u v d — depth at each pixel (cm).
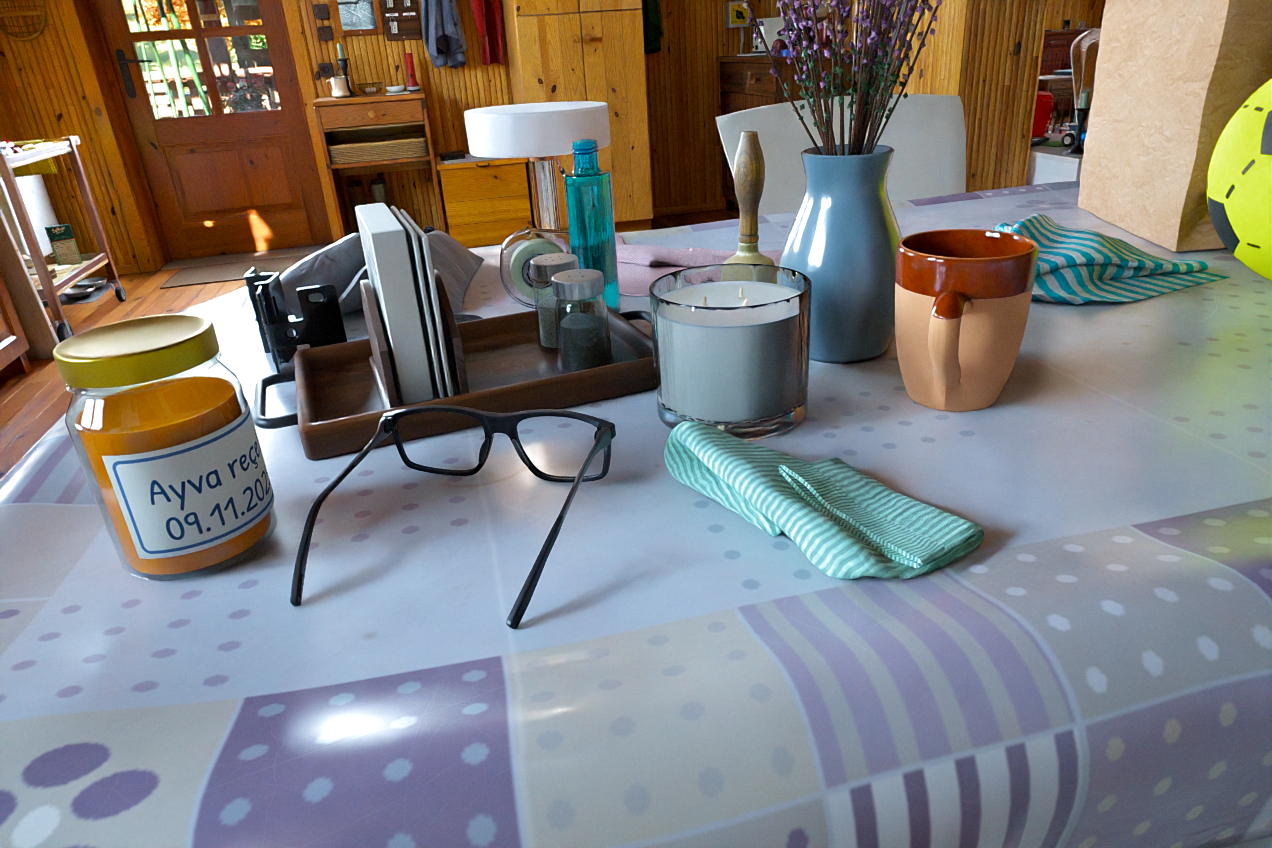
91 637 37.0
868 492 43.7
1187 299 72.1
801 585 38.4
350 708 32.3
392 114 415.7
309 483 50.7
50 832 27.2
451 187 428.7
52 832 27.2
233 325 82.0
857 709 30.4
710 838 28.2
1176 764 32.5
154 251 451.6
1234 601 34.1
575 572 40.5
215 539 41.3
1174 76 84.4
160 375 38.1
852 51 55.6
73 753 29.8
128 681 33.7
